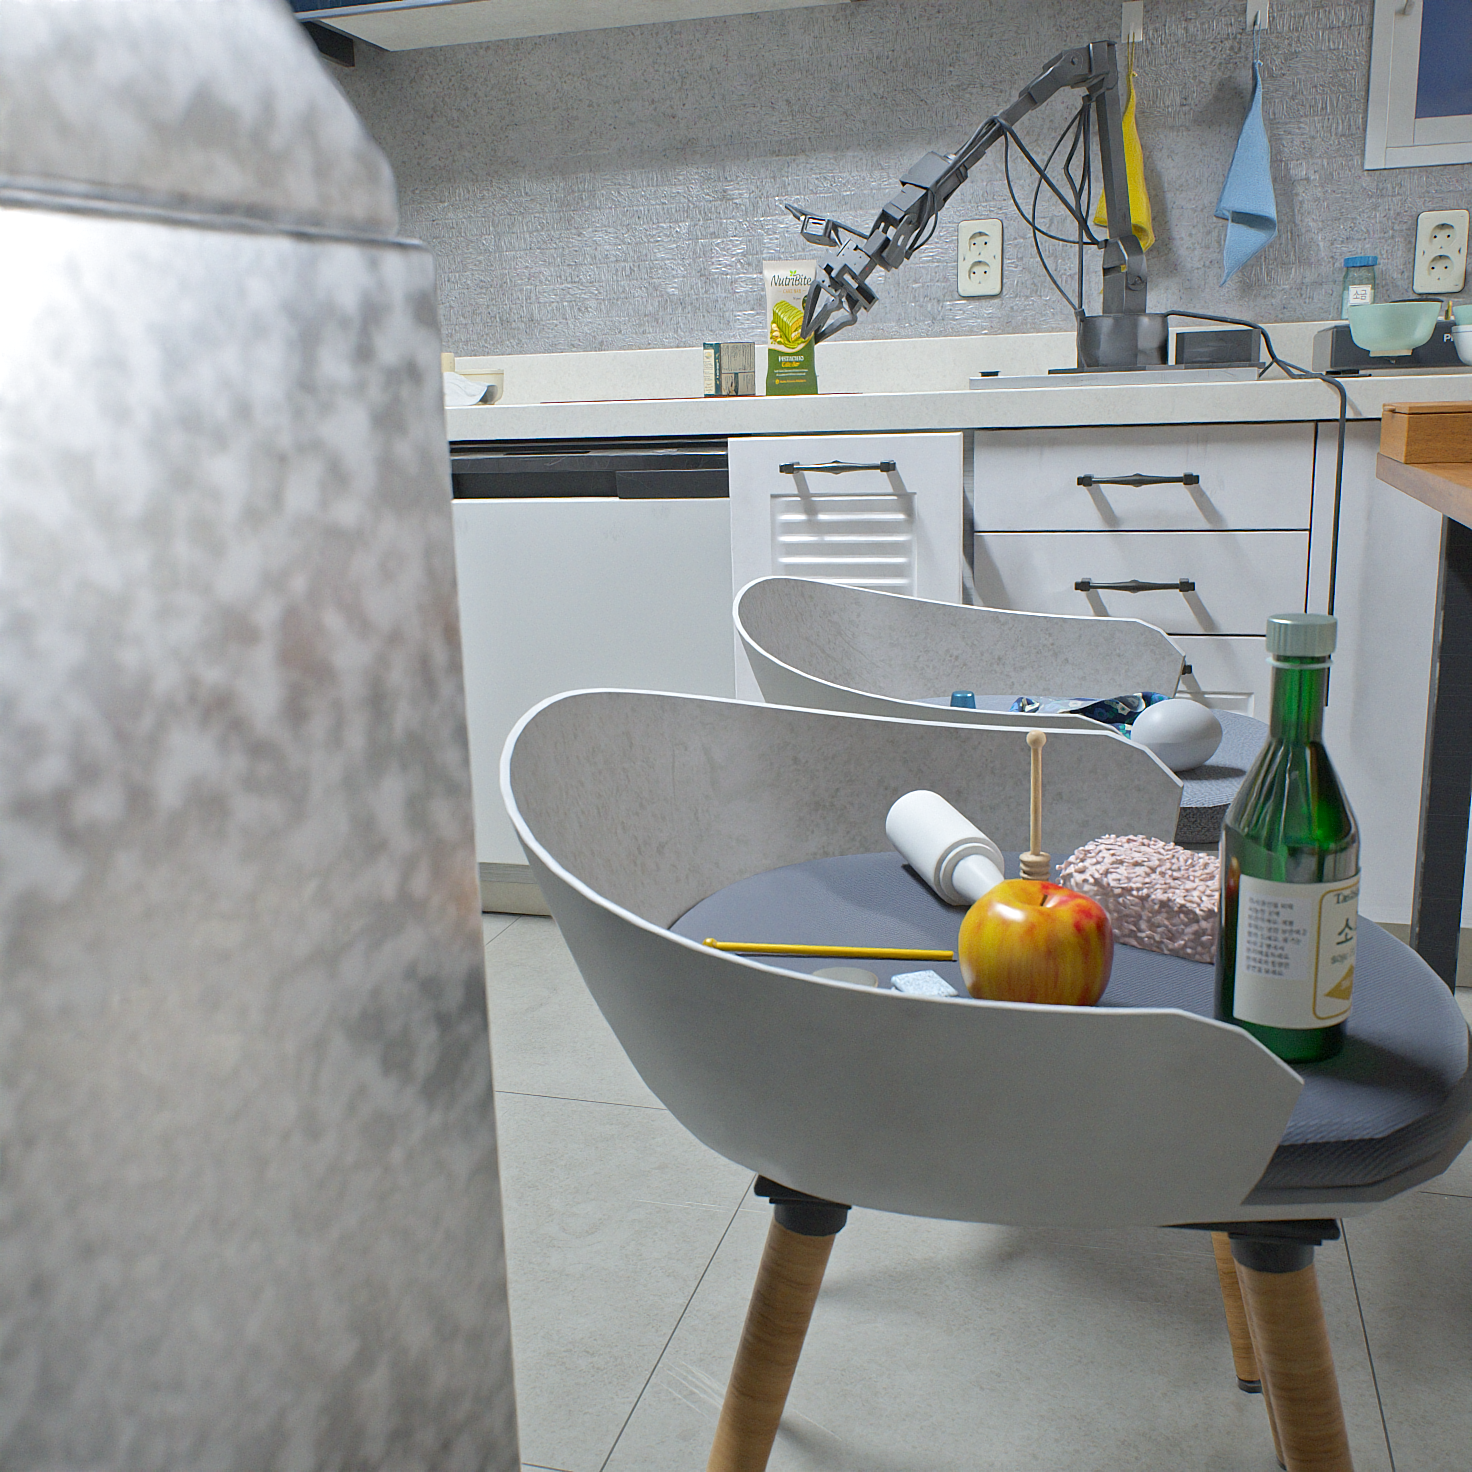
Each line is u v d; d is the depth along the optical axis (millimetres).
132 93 395
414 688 493
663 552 2097
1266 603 1956
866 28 2475
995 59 2430
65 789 377
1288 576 1941
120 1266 405
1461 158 2274
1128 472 1968
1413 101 2297
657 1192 1576
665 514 2075
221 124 422
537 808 821
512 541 2155
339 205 465
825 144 2535
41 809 372
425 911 508
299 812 451
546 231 2705
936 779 1101
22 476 360
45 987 377
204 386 406
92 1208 395
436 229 2763
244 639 426
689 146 2599
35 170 371
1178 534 1968
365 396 462
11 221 352
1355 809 1983
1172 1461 1158
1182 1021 594
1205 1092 612
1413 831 1969
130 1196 406
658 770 1012
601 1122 1734
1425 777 1801
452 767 515
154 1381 419
